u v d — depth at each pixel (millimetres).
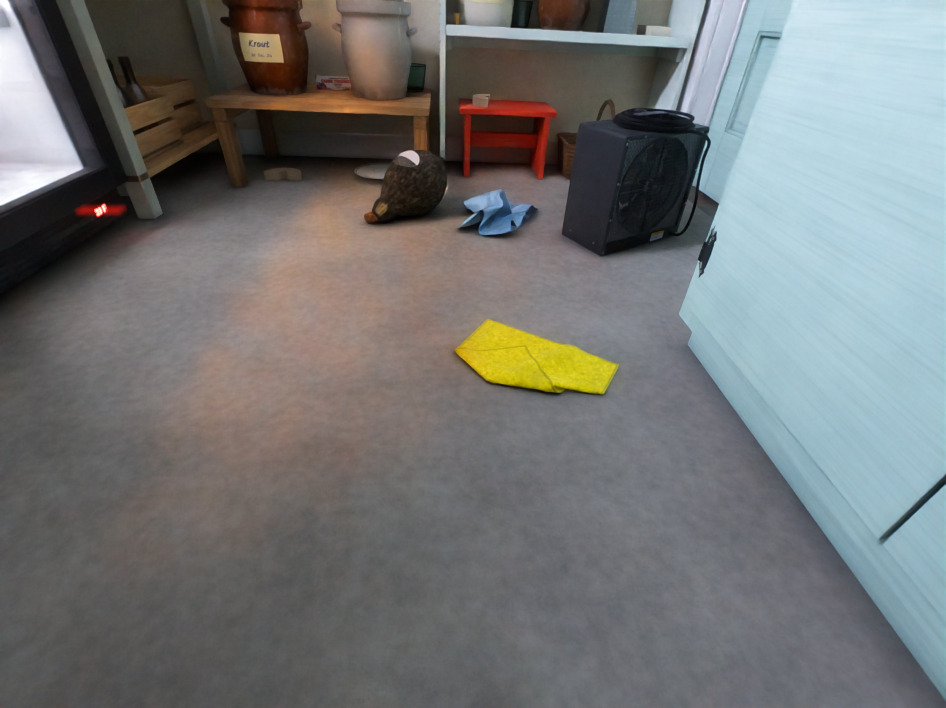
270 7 1291
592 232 1185
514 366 788
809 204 524
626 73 1729
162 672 418
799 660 451
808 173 526
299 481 591
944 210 383
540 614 474
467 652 443
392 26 1347
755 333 614
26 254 907
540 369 779
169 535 524
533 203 1495
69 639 436
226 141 1400
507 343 854
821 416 507
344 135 1780
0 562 491
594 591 496
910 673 447
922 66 401
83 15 994
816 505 578
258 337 836
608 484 610
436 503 574
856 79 465
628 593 496
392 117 1768
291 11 1343
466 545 531
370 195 1483
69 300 905
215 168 1634
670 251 1236
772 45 1318
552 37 1452
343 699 408
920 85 403
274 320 883
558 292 1025
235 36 1340
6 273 865
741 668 443
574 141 1825
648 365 824
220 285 979
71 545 509
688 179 1212
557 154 1874
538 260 1152
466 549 527
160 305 906
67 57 964
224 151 1417
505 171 1778
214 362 774
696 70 1524
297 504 564
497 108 1577
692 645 457
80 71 999
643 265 1158
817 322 513
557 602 485
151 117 1289
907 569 413
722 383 772
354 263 1091
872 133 448
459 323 905
